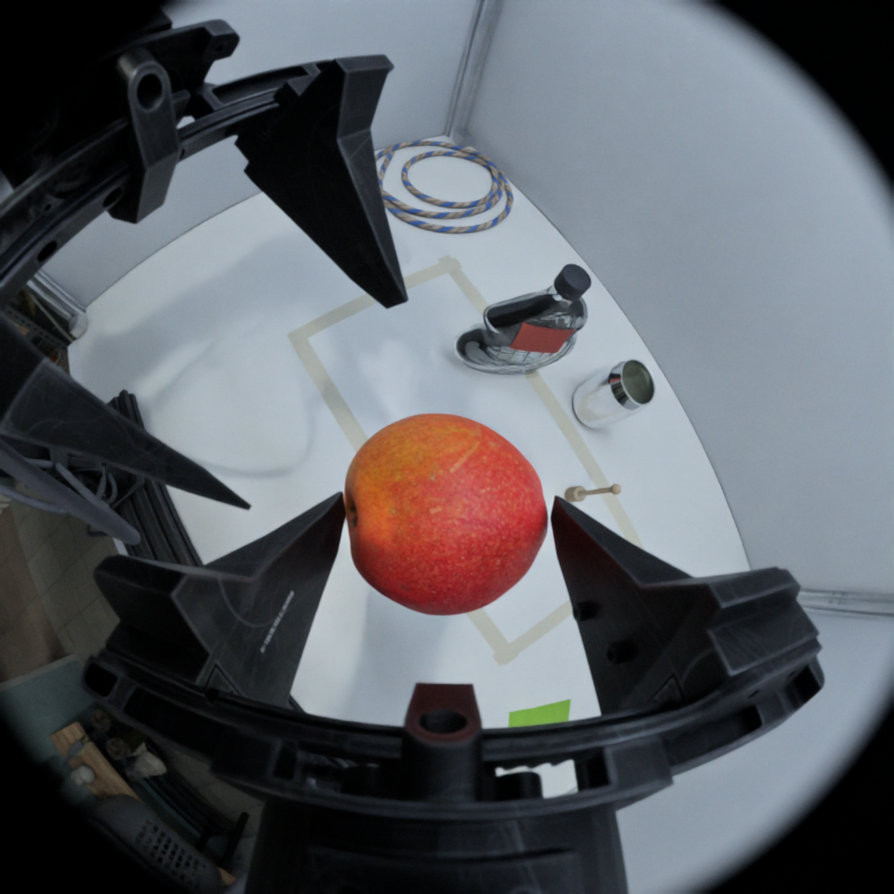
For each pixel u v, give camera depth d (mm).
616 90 265
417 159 517
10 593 796
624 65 225
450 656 394
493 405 459
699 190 283
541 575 430
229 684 56
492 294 489
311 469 409
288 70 64
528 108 393
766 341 317
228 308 425
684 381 486
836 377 237
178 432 387
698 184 278
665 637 57
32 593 853
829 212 151
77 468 215
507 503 103
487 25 288
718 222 289
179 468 59
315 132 72
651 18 140
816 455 302
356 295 457
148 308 404
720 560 481
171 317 409
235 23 155
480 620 408
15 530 884
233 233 446
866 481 227
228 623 60
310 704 354
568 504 114
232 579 63
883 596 197
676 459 495
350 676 371
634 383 420
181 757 883
